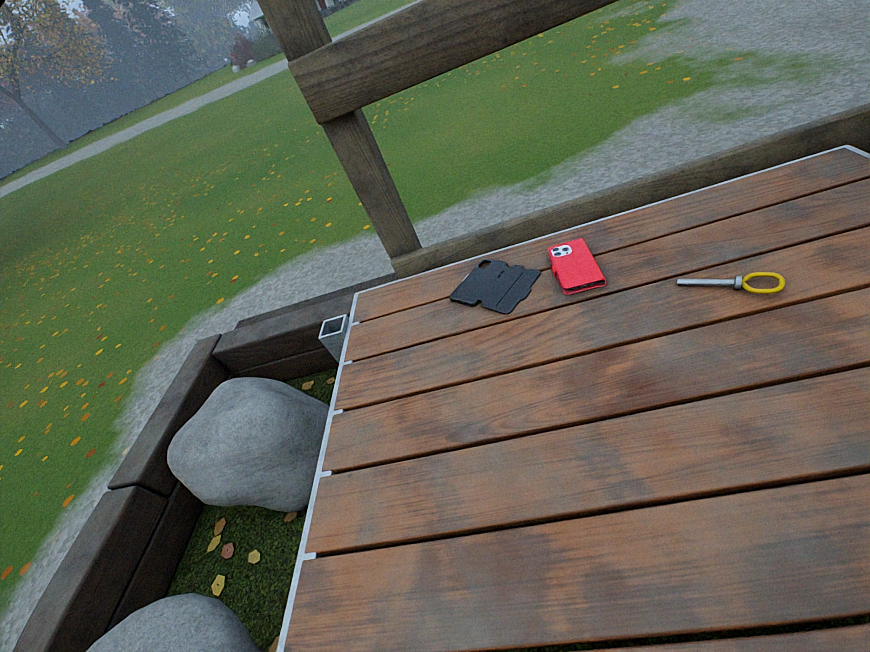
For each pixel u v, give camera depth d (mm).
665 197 1111
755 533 427
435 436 655
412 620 476
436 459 623
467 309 857
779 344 569
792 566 399
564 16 810
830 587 379
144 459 1276
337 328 1009
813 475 449
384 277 2123
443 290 937
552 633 424
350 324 968
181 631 732
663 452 517
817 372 528
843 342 540
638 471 511
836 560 391
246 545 1236
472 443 627
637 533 463
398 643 464
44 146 39062
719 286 676
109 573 1078
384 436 690
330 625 503
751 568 408
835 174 775
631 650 395
